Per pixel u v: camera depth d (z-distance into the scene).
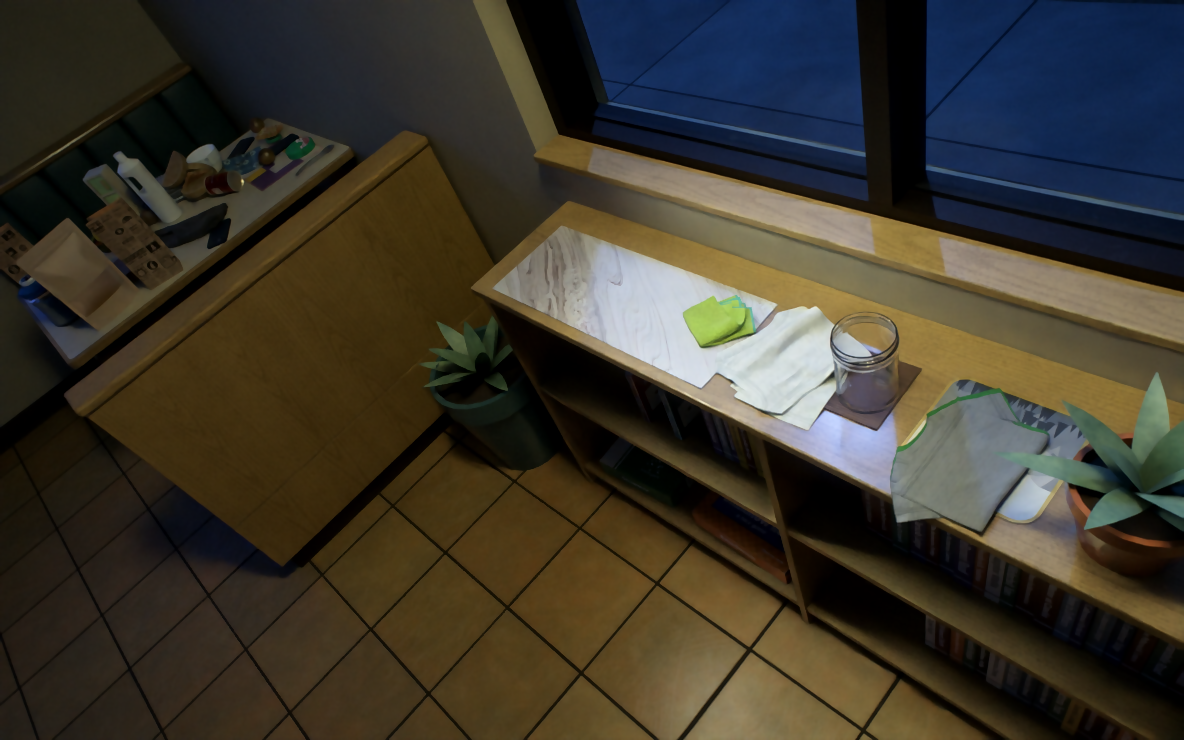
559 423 2.172
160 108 3.339
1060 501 1.059
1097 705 1.212
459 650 2.159
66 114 3.234
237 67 2.965
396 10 1.822
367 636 2.285
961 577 1.369
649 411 1.830
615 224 1.783
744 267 1.555
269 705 2.237
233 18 2.612
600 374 2.012
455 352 2.274
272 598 2.492
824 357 1.326
